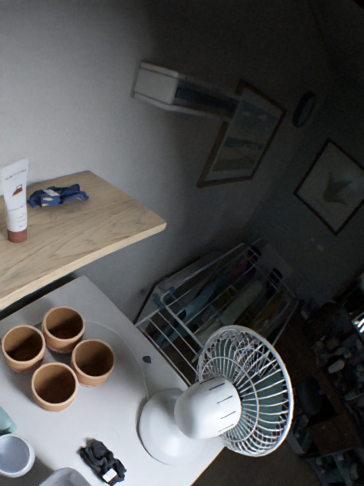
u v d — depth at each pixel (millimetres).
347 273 1071
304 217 1162
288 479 1705
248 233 1663
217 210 1086
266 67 299
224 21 158
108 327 684
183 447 555
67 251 371
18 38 163
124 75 286
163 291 1317
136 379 642
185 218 961
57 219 401
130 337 685
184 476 558
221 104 327
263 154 787
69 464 555
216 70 308
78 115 344
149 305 1460
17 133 325
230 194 1011
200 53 254
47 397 601
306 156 857
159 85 278
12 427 560
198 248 1381
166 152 549
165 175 641
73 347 609
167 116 426
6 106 268
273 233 1467
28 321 679
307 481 1694
